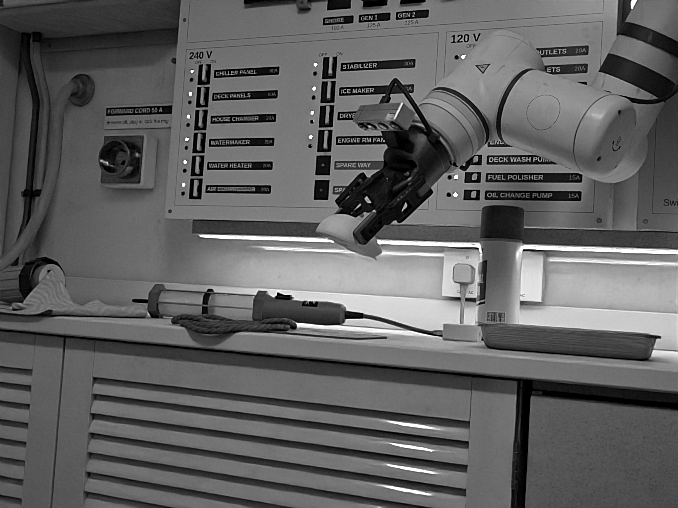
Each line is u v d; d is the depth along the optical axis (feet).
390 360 3.077
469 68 3.484
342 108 4.708
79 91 5.927
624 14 4.598
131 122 5.815
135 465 3.561
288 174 4.809
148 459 3.514
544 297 4.649
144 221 5.727
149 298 4.259
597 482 2.810
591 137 3.127
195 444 3.432
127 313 4.023
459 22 4.480
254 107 4.929
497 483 2.938
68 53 6.099
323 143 4.735
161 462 3.489
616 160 3.288
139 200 5.756
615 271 4.514
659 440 2.746
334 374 3.208
